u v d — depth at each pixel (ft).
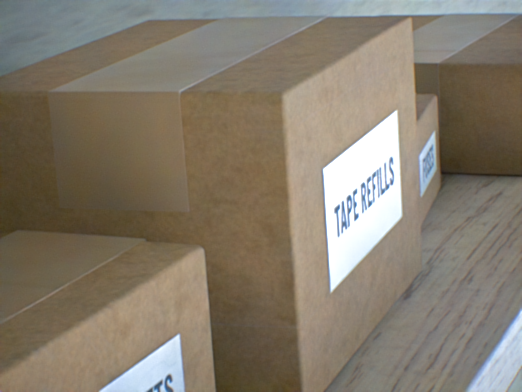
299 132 1.590
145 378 1.390
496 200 2.433
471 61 2.568
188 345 1.469
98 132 1.629
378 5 3.637
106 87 1.636
